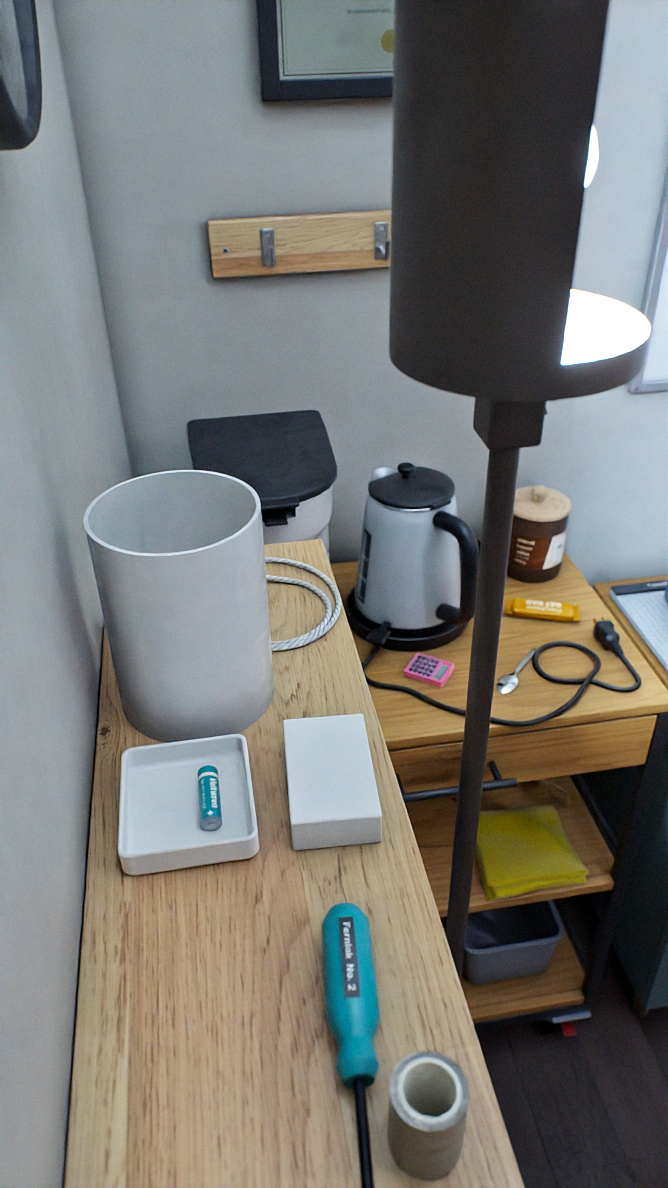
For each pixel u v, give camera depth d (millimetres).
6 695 428
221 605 609
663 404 1392
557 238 378
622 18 1076
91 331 979
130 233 1117
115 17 988
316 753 622
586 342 477
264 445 1106
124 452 1216
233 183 1105
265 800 624
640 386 1348
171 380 1234
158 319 1184
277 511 1012
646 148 1167
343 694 716
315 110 1075
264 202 1124
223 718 664
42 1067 416
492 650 585
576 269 1244
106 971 518
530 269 386
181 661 624
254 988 507
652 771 1220
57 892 491
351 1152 435
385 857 582
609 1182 1441
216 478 669
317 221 1133
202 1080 465
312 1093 459
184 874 573
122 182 1083
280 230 1131
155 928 541
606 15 333
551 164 362
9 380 518
